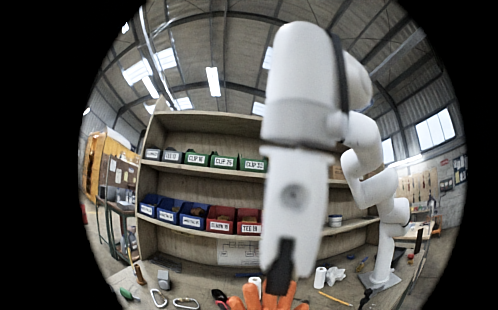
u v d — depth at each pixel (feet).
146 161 1.477
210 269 1.889
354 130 0.793
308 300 1.226
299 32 0.287
